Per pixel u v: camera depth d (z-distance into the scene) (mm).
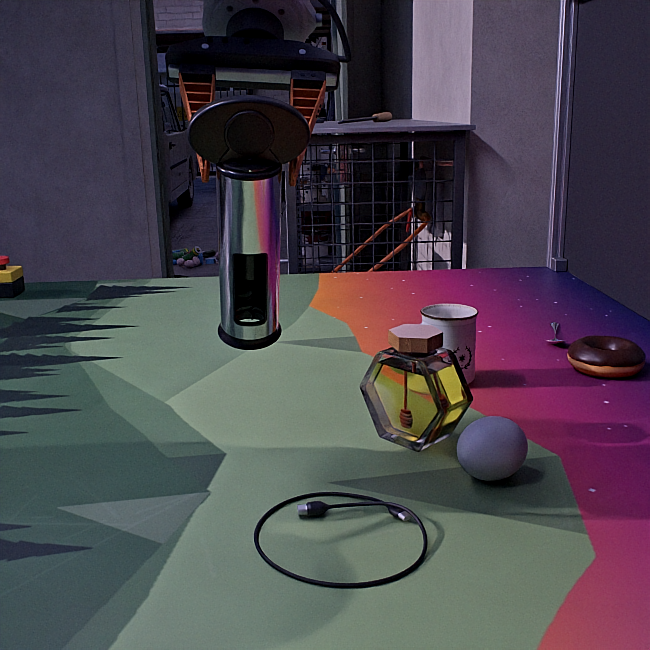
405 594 577
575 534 650
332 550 637
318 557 627
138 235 3625
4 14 3331
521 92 1850
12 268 1568
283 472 776
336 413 922
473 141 1877
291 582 595
